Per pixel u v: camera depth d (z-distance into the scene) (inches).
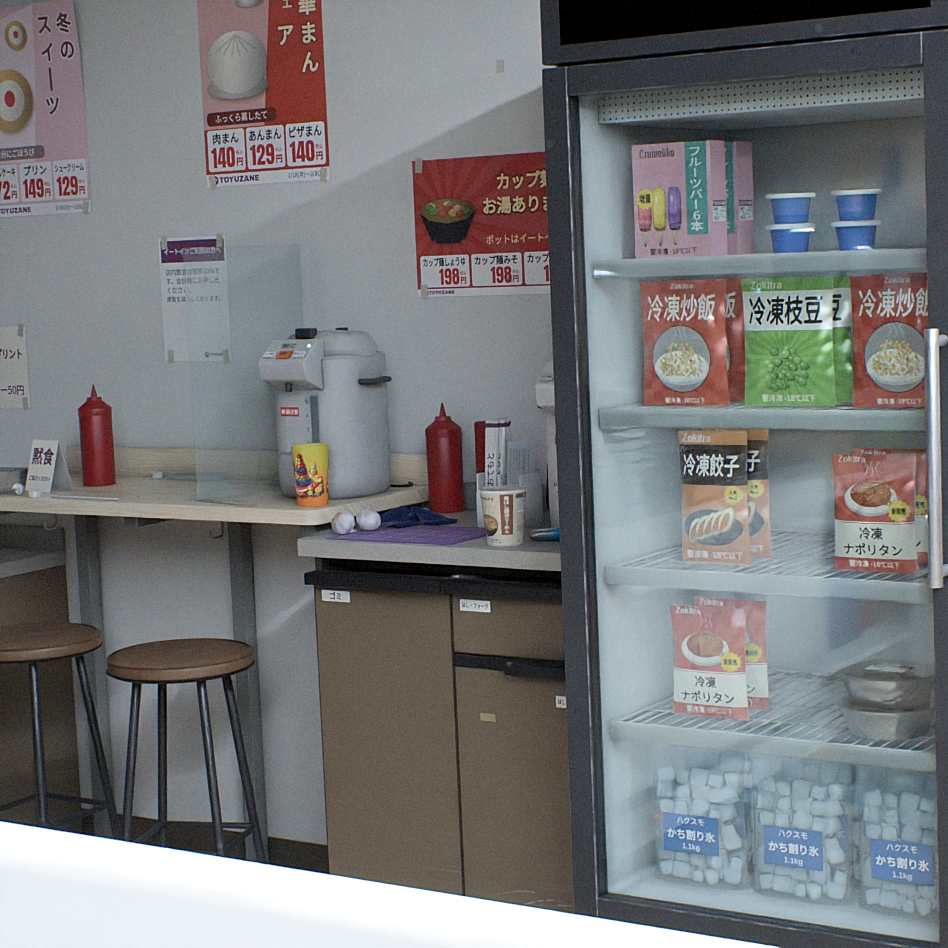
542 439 176.49
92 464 193.22
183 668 168.50
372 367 176.20
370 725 165.97
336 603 166.44
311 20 184.60
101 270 201.76
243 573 194.04
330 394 173.82
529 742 157.81
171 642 177.46
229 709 176.94
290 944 9.35
